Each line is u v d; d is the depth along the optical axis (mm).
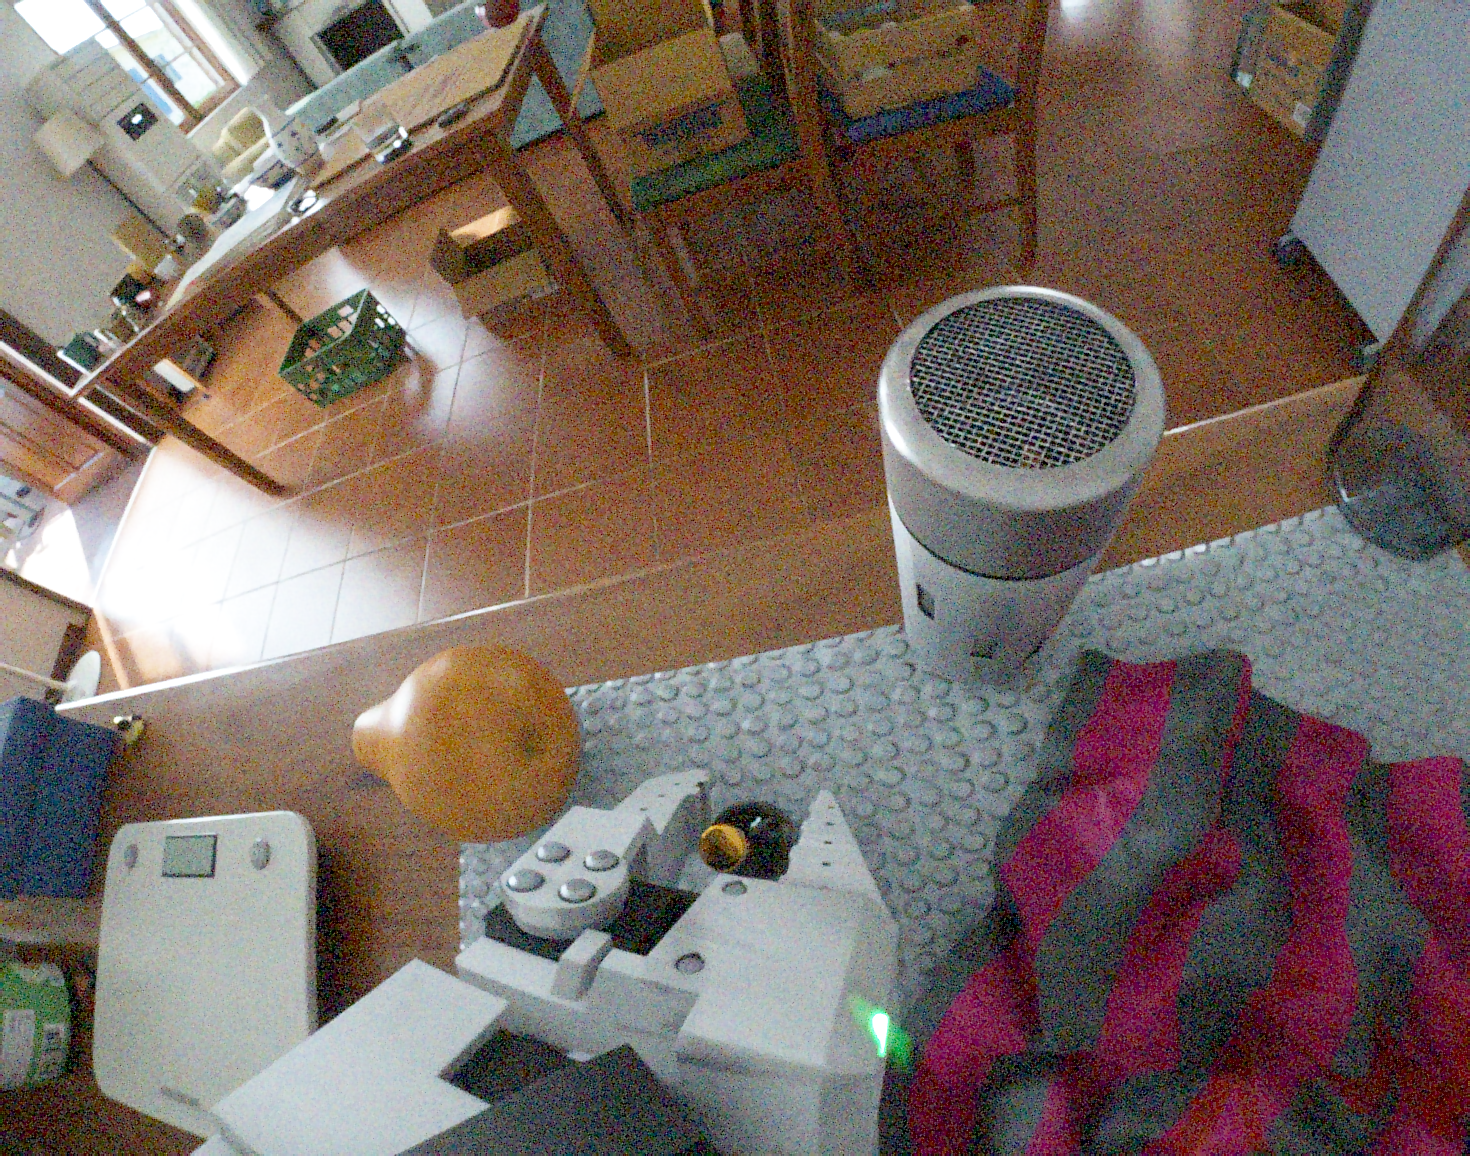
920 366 106
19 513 2955
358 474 1747
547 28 2139
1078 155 1527
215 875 208
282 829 210
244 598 1655
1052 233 1398
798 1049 58
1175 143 1450
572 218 2115
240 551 1785
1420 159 671
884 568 217
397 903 204
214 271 1114
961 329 106
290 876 198
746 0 1480
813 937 80
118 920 209
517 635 250
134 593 1943
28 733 248
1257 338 1085
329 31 3701
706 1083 59
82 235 2201
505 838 169
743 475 1304
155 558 2001
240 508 1916
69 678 1809
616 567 1284
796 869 111
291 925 187
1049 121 1645
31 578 2543
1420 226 718
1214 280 1187
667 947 79
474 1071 57
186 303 1113
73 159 1954
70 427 2257
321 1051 53
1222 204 1289
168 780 273
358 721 216
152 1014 179
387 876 210
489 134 1020
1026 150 1156
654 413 1473
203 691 298
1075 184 1468
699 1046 60
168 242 1233
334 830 228
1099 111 1612
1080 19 1971
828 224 1299
